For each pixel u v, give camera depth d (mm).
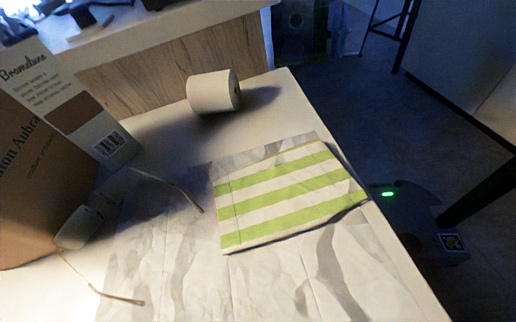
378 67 1541
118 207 315
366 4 2072
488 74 894
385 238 206
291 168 272
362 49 1615
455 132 1072
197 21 358
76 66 378
